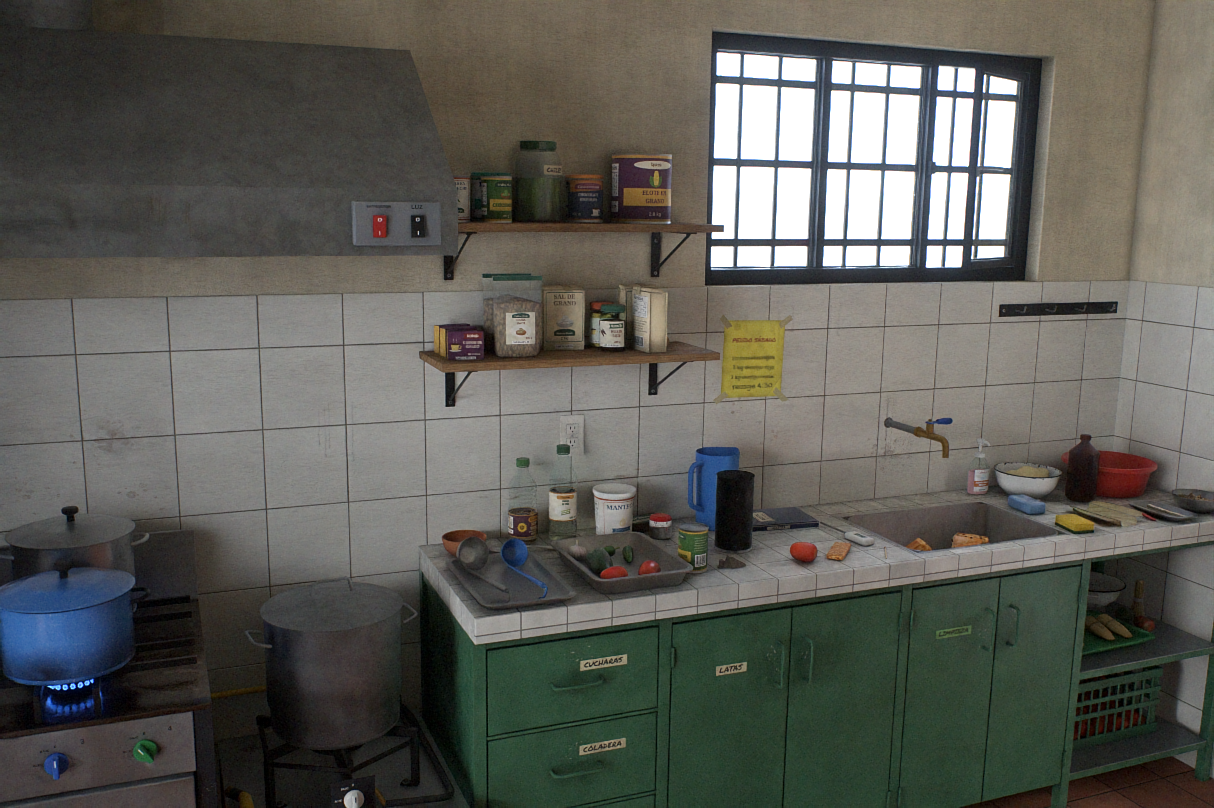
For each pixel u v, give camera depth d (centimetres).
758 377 326.1
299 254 201.7
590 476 311.3
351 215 203.9
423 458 292.0
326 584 261.5
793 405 332.7
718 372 321.0
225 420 271.3
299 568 284.6
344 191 202.7
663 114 300.9
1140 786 350.0
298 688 239.3
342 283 276.4
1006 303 356.6
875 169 342.0
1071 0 345.7
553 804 263.6
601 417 309.4
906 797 305.8
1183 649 341.3
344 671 239.1
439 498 295.6
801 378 332.1
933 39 329.1
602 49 291.2
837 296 331.8
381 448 287.3
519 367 271.2
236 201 196.0
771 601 273.9
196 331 265.1
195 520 272.7
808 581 277.1
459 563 274.2
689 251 311.0
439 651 286.4
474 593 254.9
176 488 269.7
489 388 295.5
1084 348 372.8
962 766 311.7
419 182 209.3
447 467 295.0
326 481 283.4
